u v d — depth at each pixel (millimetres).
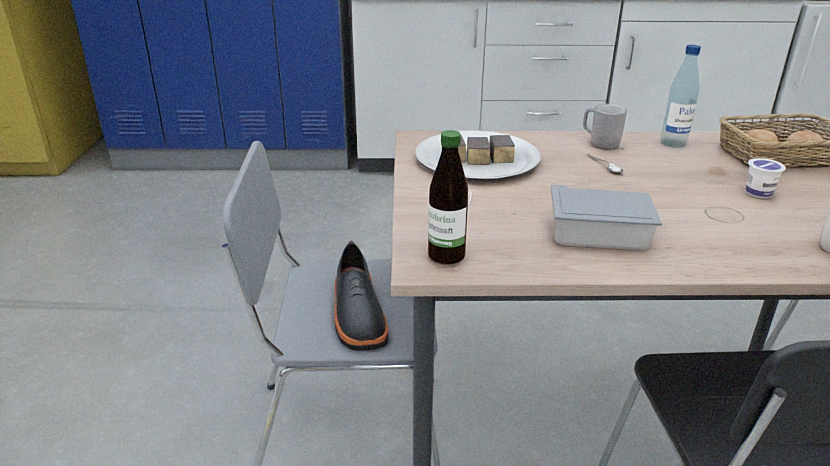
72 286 2403
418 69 3021
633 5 2895
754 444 975
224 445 1748
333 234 2765
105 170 3326
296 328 1463
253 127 3219
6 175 3261
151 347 2102
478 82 3057
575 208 1209
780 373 900
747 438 977
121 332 2168
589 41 2974
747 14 2925
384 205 3009
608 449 1525
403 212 1334
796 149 1514
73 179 3227
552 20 2926
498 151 1537
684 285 1113
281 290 2394
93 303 2311
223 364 2033
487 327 2211
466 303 2333
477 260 1172
